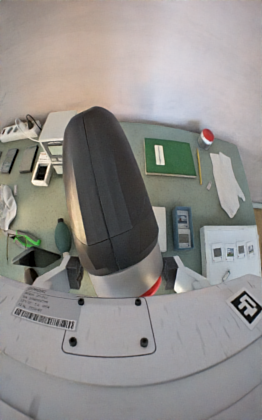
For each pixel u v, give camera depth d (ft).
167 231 1.473
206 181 1.698
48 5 0.663
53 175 1.614
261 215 4.289
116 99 1.738
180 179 1.680
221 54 1.018
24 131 1.685
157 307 0.192
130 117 1.989
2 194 1.381
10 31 0.716
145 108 1.842
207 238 1.344
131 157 0.311
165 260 0.357
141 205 0.289
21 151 1.723
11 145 1.762
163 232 1.408
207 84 1.385
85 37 1.042
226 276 1.192
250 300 0.164
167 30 0.967
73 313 0.172
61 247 1.222
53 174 1.618
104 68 1.369
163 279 0.356
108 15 0.871
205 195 1.633
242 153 2.266
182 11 0.772
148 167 1.659
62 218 1.376
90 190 0.271
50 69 1.281
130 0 0.749
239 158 1.900
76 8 0.768
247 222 1.549
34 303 0.170
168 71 1.357
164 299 0.207
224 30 0.787
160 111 1.860
